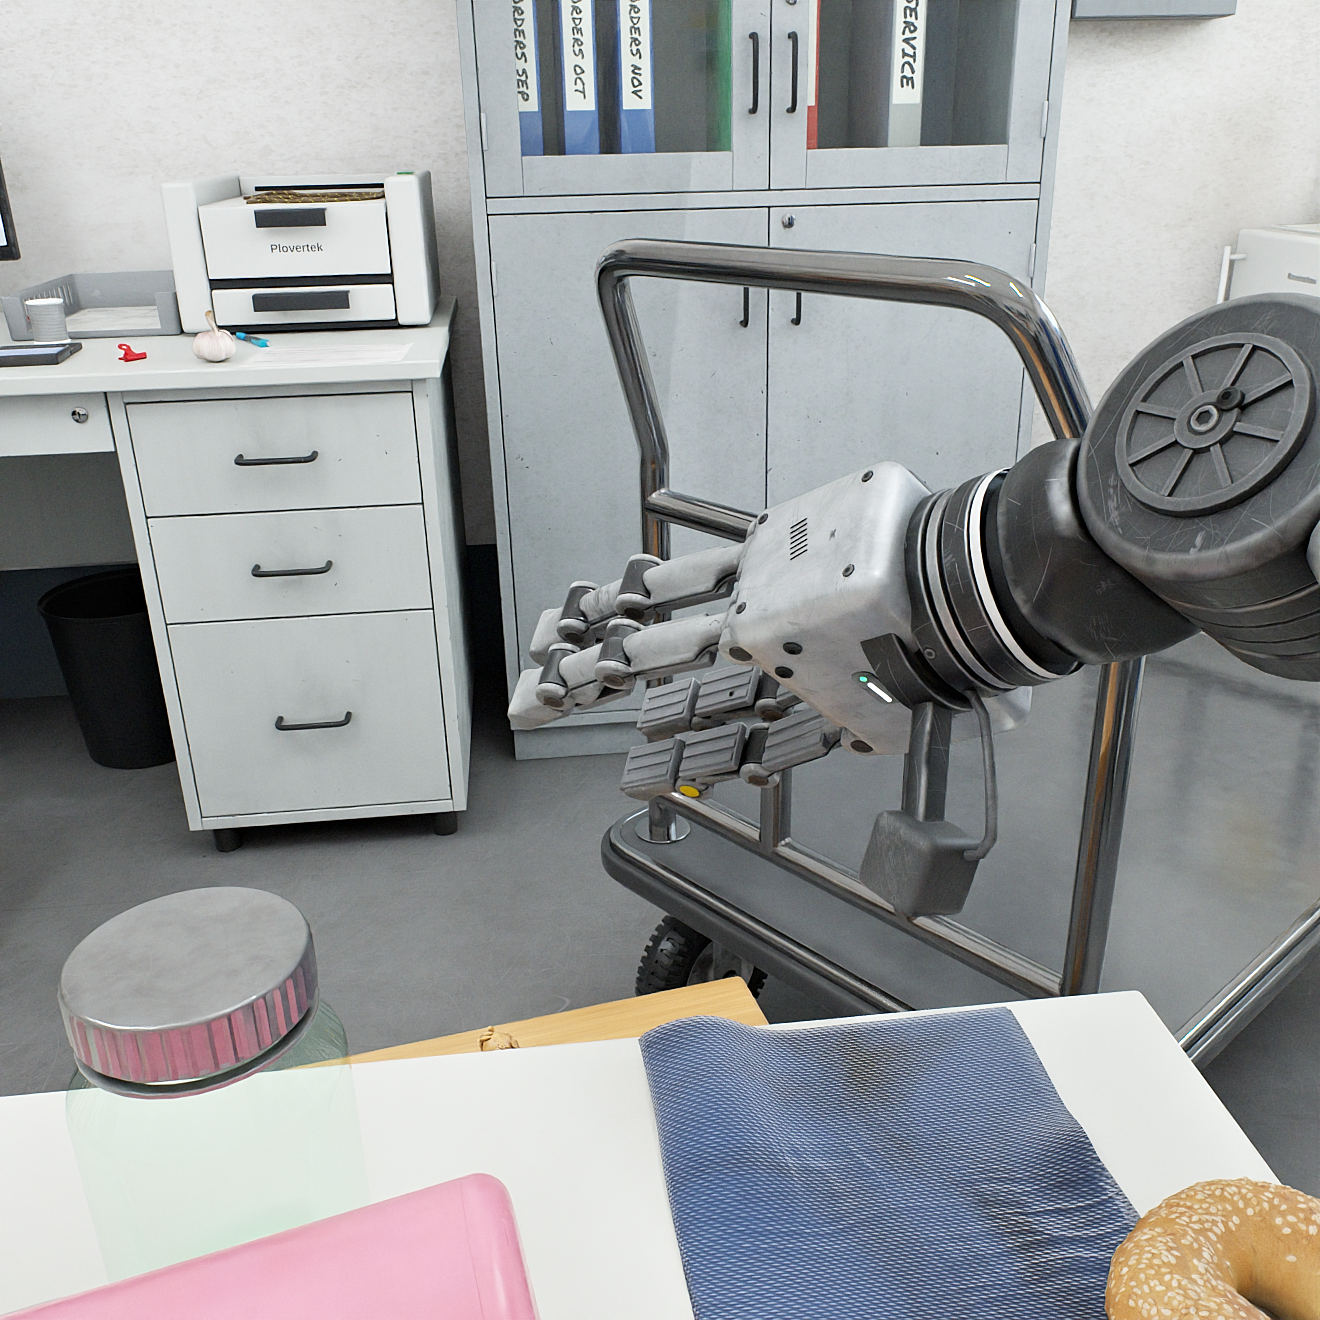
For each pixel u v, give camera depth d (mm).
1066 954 1056
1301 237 2256
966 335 2041
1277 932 1253
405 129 2244
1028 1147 396
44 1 2106
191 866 1956
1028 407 2099
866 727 413
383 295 1914
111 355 1771
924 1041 445
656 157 1884
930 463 2117
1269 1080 1476
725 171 1903
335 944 1760
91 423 1690
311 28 2166
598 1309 350
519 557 2096
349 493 1766
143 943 310
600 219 1908
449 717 1914
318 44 2177
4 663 2530
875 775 1570
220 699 1860
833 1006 1205
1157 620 347
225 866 1954
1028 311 819
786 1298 349
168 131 2201
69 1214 385
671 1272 361
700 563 426
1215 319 306
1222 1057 1513
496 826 2049
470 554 2555
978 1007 465
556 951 1735
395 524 1790
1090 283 2491
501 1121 417
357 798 1948
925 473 2122
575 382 1997
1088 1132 407
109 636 2136
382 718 1902
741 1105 406
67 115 2174
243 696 1862
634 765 508
